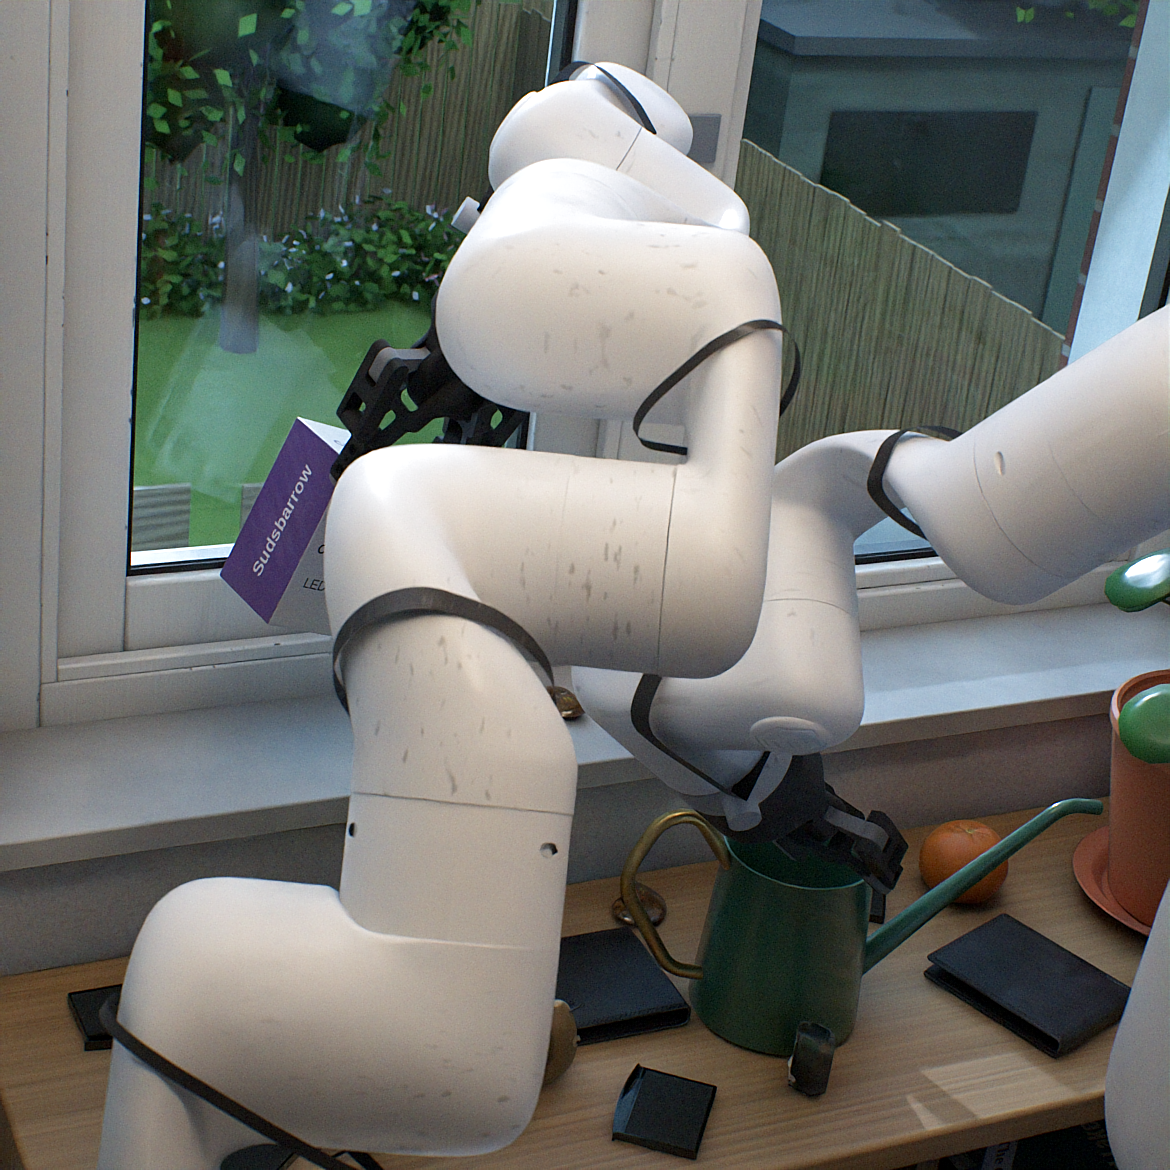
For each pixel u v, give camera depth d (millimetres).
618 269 918
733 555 869
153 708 1508
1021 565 1012
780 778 1230
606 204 997
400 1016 796
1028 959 1534
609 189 1021
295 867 1491
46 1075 1333
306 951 802
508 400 948
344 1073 794
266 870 1482
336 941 806
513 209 960
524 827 816
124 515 1453
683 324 914
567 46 1450
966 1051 1462
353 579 841
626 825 1600
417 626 822
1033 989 1503
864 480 1125
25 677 1456
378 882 815
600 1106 1368
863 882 1400
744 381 898
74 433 1413
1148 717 1482
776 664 1105
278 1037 792
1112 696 1712
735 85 1487
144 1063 789
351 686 841
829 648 1113
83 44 1307
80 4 1296
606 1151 1332
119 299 1386
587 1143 1336
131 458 1449
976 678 1699
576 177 1017
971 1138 1402
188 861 1452
